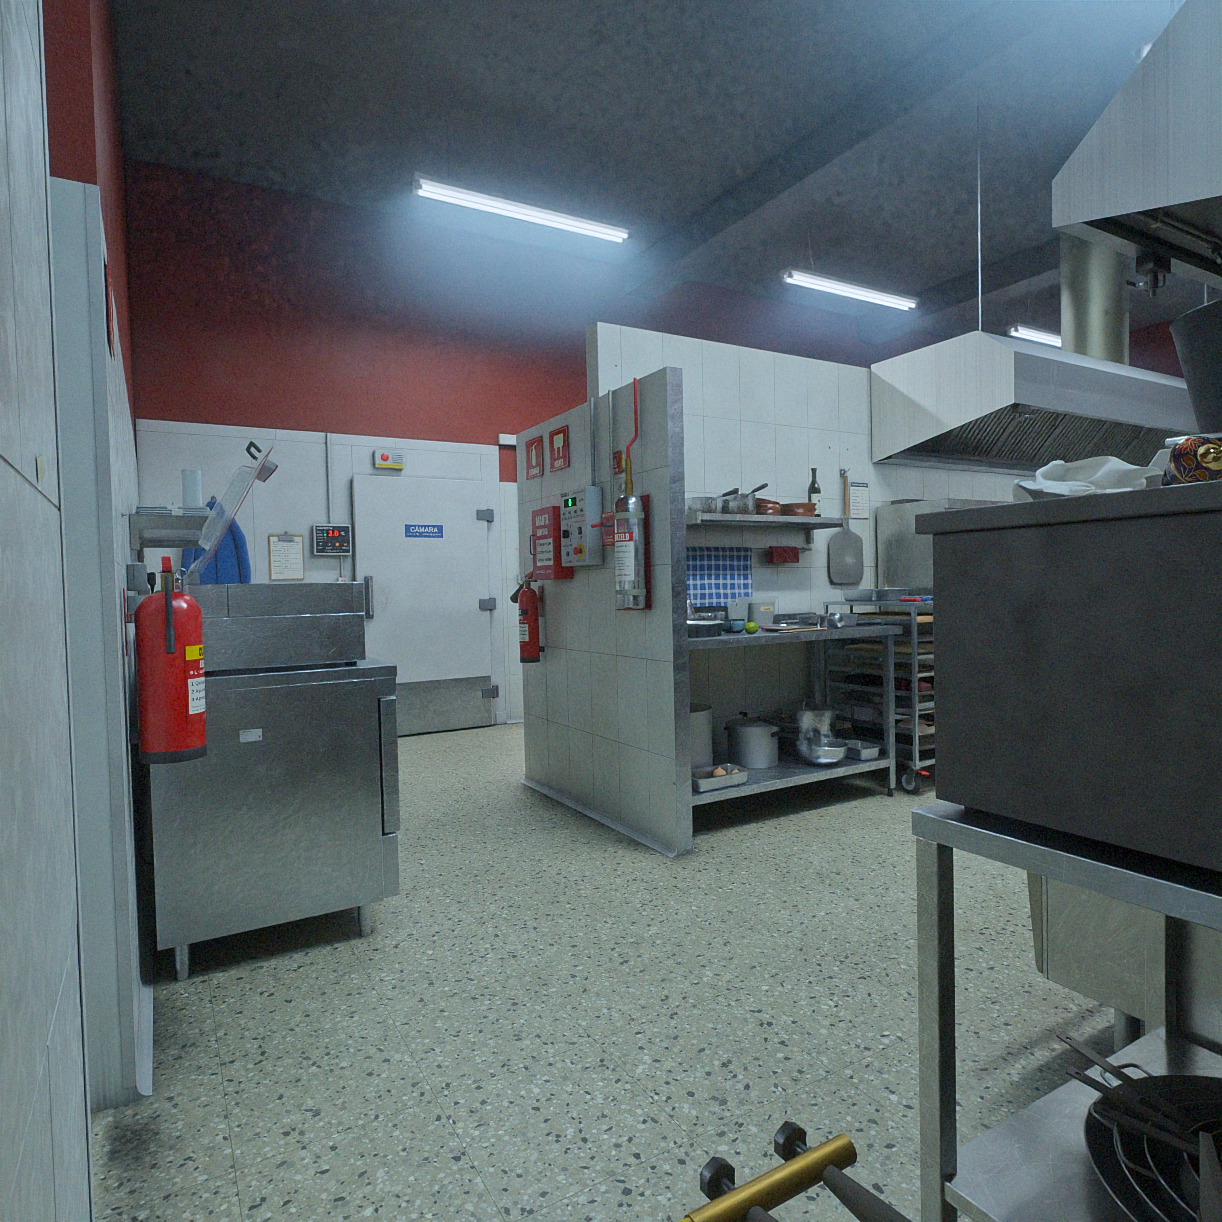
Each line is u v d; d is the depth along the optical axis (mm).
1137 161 1657
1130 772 950
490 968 2284
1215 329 1126
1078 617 997
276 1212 1401
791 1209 1380
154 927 2624
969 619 1131
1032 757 1056
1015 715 1075
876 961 2271
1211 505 858
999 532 1086
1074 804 1010
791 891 2800
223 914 2267
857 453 4669
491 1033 1949
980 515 1097
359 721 2456
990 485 5323
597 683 3720
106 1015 1692
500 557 6421
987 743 1113
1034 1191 1154
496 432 6398
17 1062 441
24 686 511
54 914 607
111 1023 1697
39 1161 498
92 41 1847
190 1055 1886
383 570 5860
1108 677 968
